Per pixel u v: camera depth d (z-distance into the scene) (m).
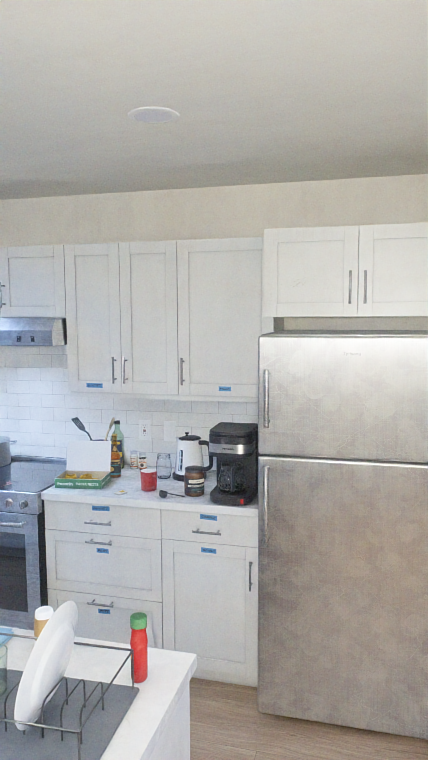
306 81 1.795
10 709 1.362
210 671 3.041
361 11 1.376
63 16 1.390
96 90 1.856
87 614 3.093
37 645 1.220
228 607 2.890
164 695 1.428
